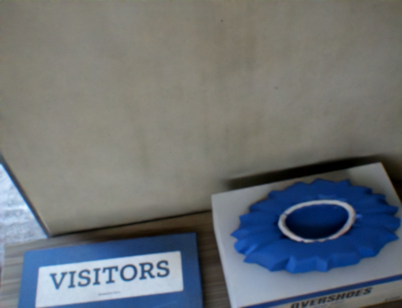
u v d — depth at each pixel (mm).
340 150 600
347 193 542
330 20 442
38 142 509
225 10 417
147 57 443
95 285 588
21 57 423
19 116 476
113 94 472
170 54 445
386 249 523
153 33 424
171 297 574
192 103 498
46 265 606
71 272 599
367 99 534
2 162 792
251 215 534
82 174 561
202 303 569
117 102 481
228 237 542
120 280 590
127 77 458
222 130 538
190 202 640
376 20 450
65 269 602
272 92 503
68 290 586
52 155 528
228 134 544
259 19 429
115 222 650
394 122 573
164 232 640
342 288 509
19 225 2089
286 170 616
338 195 541
